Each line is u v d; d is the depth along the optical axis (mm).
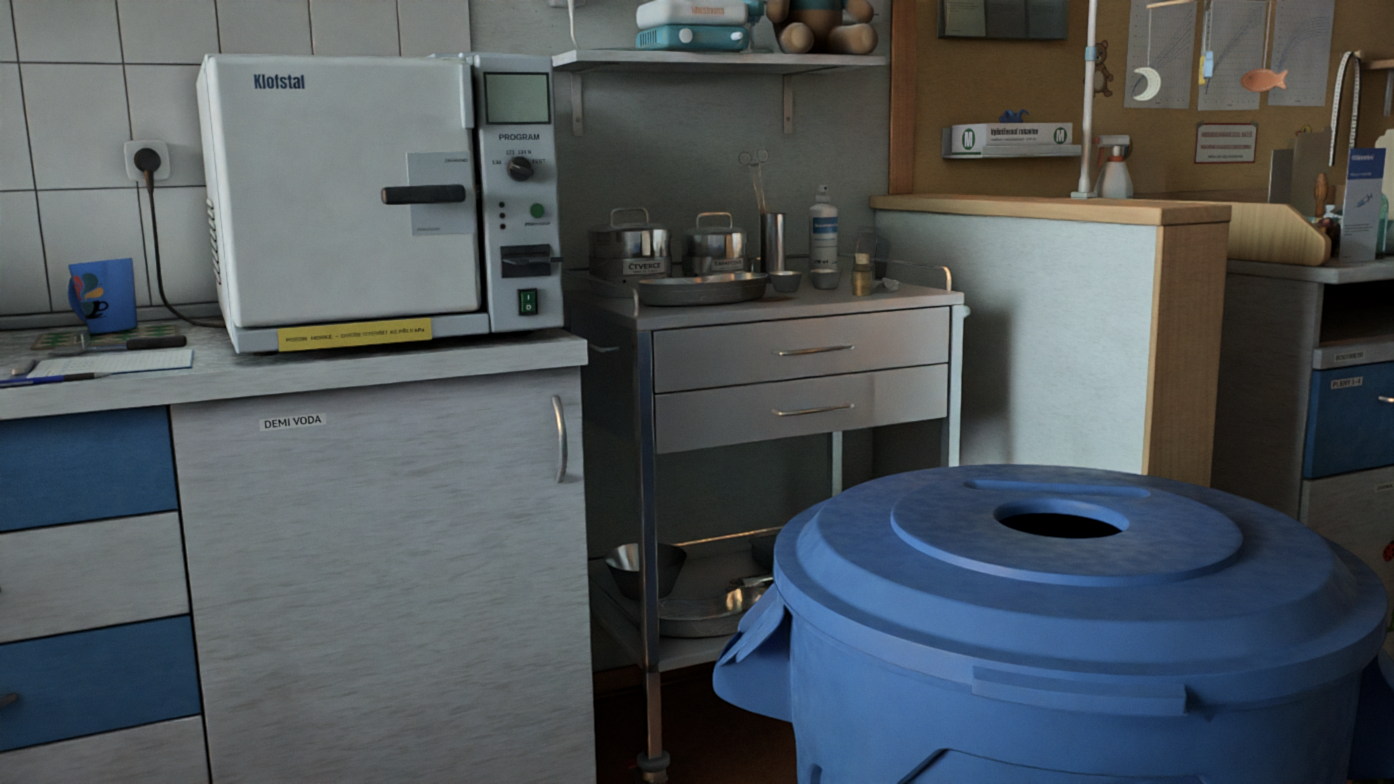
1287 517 1198
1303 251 2116
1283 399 2191
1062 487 1296
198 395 1468
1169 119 2824
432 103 1536
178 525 1514
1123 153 2784
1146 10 2734
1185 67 2814
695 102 2315
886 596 1033
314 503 1581
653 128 2288
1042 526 1461
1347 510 2221
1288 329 2166
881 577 1050
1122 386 1910
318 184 1496
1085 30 2674
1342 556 1157
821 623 1061
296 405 1548
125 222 1931
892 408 2013
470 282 1599
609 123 2250
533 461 1700
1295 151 2607
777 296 2027
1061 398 2047
